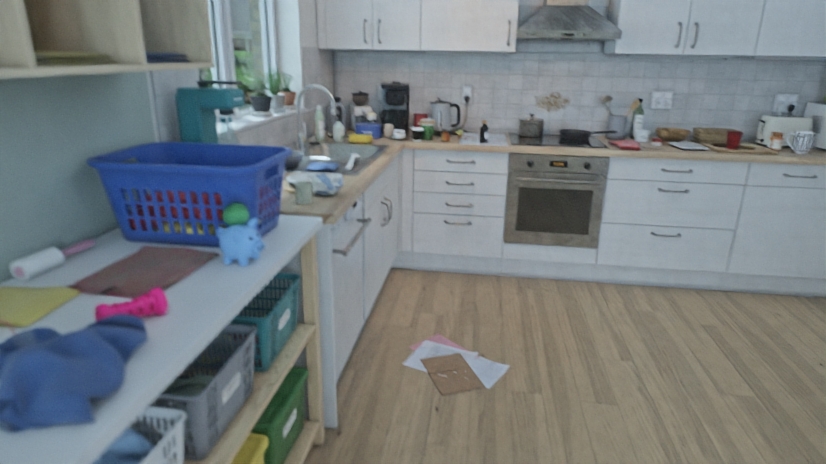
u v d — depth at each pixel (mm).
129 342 940
